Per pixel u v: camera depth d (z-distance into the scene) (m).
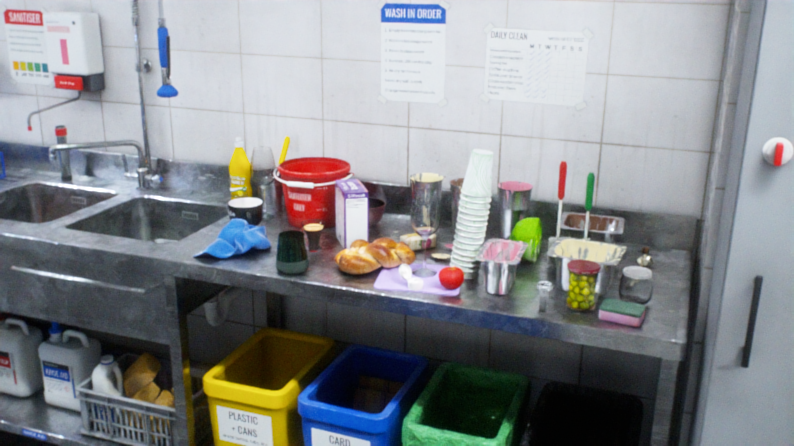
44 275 2.285
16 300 2.475
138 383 2.588
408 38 2.431
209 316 2.708
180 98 2.788
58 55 2.796
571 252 2.096
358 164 2.618
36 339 2.816
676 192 2.286
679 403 2.466
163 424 2.501
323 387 2.409
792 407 1.496
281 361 2.712
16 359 2.765
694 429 1.823
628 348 1.787
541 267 2.172
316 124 2.630
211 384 2.340
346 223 2.246
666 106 2.228
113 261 2.251
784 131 1.364
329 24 2.512
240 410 2.343
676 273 2.142
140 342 3.189
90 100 2.928
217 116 2.756
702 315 1.959
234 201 2.479
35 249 2.345
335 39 2.519
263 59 2.629
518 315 1.862
